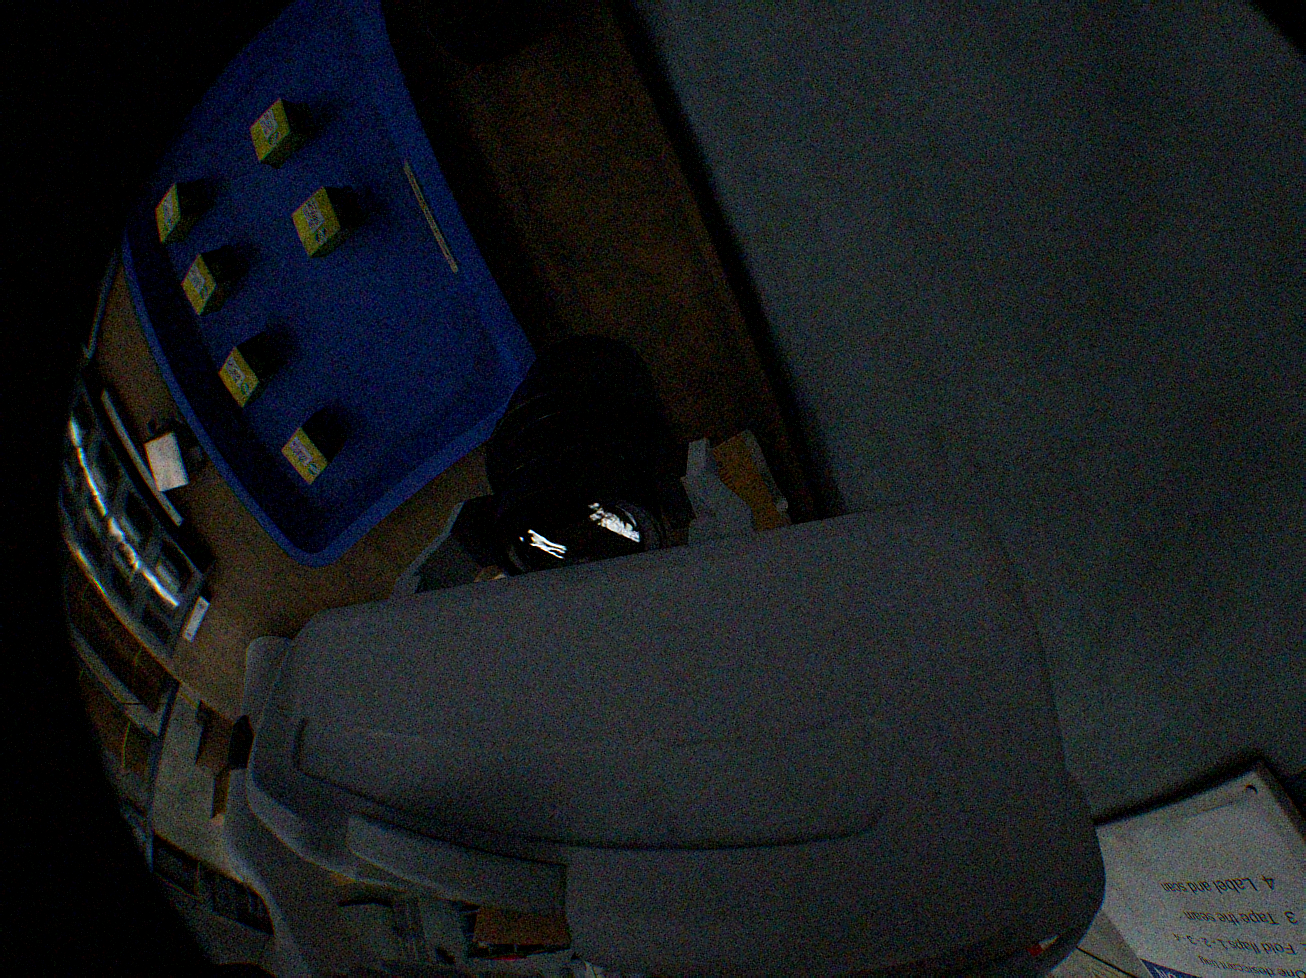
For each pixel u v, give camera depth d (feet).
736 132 0.574
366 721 0.204
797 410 1.257
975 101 0.229
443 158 0.476
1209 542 0.264
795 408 1.264
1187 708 0.343
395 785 0.180
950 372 0.531
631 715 0.197
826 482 1.403
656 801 0.174
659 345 0.919
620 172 0.658
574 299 0.779
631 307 0.842
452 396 0.760
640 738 0.189
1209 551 0.267
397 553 0.876
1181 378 0.231
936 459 0.694
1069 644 0.565
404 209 0.493
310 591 0.773
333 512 0.710
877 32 0.233
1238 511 0.222
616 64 0.499
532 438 0.362
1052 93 0.168
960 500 0.690
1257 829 0.195
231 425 0.442
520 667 0.224
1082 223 0.236
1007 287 0.357
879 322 0.613
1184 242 0.165
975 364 0.475
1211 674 0.295
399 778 0.183
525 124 0.512
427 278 0.600
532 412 0.365
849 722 0.184
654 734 0.189
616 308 0.828
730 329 0.965
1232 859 0.230
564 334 0.812
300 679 0.234
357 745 0.199
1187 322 0.201
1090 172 0.196
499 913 1.174
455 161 0.493
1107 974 0.807
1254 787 0.211
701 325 0.930
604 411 0.386
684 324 0.914
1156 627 0.369
